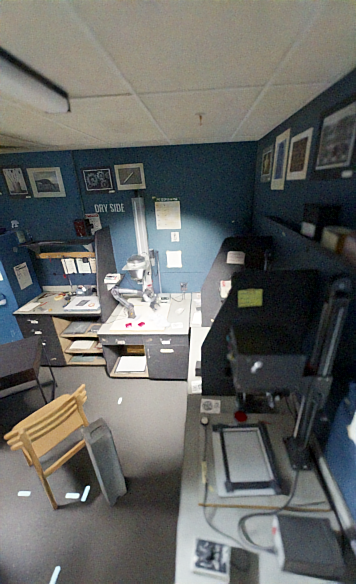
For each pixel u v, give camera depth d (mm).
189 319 2746
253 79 969
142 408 2490
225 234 2796
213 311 2269
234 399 1558
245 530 971
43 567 1468
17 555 1520
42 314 2664
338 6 576
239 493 1056
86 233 2693
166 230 2812
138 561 1476
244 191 2589
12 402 2623
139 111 1325
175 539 1562
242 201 2633
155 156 2493
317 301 1202
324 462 1122
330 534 877
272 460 1185
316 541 861
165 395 2633
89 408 2515
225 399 1561
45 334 2809
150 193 2649
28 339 2437
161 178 2579
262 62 833
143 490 1820
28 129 1618
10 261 2724
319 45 741
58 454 2090
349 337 944
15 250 2788
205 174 2539
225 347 1417
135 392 2687
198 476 1156
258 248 1991
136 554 1505
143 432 2248
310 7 575
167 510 1702
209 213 2705
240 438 1282
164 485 1845
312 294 1243
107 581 1406
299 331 1342
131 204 2709
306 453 1138
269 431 1323
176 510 1700
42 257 3022
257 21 618
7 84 745
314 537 871
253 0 546
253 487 1072
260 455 1198
